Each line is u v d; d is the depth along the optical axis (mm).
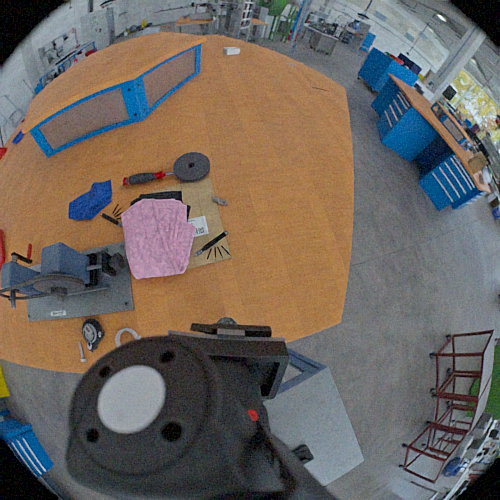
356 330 1371
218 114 616
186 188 496
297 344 1270
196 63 637
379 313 1451
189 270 440
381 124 2289
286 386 416
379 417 1148
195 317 411
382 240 1683
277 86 764
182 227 433
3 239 302
